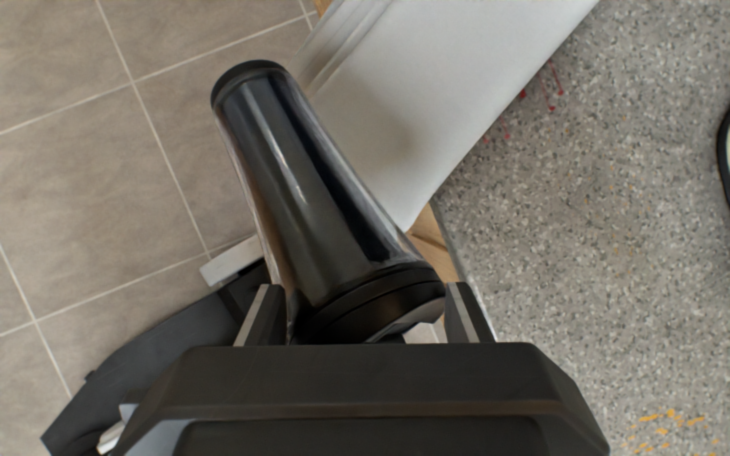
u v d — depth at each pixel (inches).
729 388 15.75
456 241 14.98
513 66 12.65
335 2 13.34
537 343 15.29
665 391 15.63
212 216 49.69
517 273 15.12
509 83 12.78
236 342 6.20
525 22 12.42
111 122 48.57
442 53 12.77
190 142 49.12
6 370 49.45
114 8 47.93
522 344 5.38
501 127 14.81
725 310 15.58
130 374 43.56
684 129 15.14
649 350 15.52
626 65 14.92
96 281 49.42
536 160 14.94
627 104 14.99
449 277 29.78
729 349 15.67
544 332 15.28
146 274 49.66
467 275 15.10
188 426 4.56
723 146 14.68
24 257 48.88
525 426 4.51
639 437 15.67
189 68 48.68
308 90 13.15
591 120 14.96
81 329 49.63
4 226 48.57
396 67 12.75
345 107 13.04
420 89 13.02
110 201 49.02
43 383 49.74
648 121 15.06
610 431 15.61
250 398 4.68
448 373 4.98
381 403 4.62
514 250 15.07
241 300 42.04
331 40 13.05
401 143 13.39
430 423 4.54
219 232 49.83
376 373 4.98
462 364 5.09
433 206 15.58
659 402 15.64
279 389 4.79
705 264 15.45
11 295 49.01
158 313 49.97
